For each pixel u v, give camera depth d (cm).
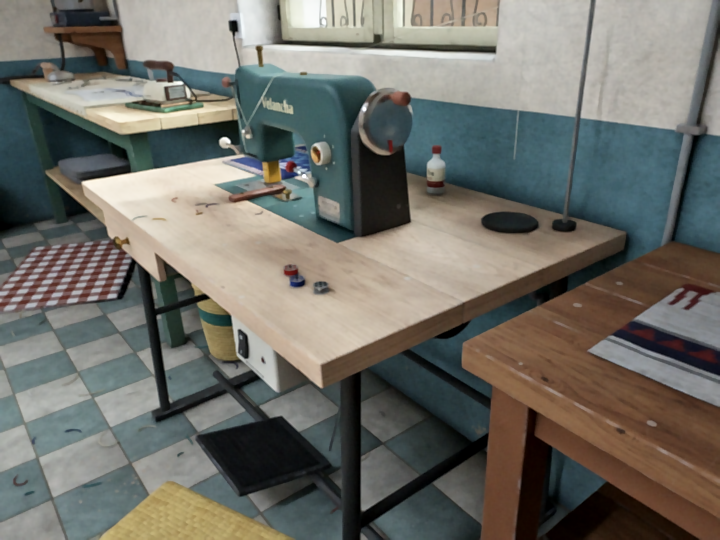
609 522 104.3
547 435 73.5
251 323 85.0
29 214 362.4
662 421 59.3
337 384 196.1
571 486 141.8
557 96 115.3
